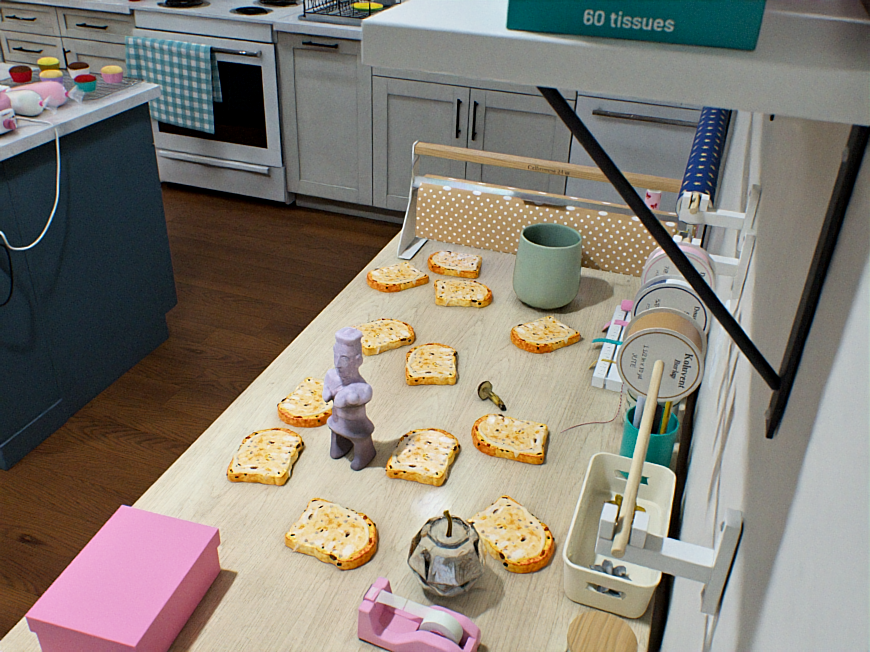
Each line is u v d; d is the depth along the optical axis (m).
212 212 4.075
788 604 0.352
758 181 1.116
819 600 0.300
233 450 1.380
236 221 3.990
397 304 1.827
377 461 1.368
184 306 3.267
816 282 0.430
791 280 0.563
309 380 1.532
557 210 1.891
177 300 3.068
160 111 3.976
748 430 0.629
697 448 1.222
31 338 2.403
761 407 0.580
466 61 0.389
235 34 3.729
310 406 1.464
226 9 3.822
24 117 2.336
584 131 0.443
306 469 1.345
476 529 1.216
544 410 1.504
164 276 2.958
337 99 3.743
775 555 0.406
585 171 1.857
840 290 0.383
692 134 3.272
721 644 0.530
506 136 3.553
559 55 0.373
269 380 1.559
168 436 2.567
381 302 1.833
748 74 0.350
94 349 2.677
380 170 3.832
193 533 1.107
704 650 0.614
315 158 3.930
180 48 3.763
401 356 1.645
